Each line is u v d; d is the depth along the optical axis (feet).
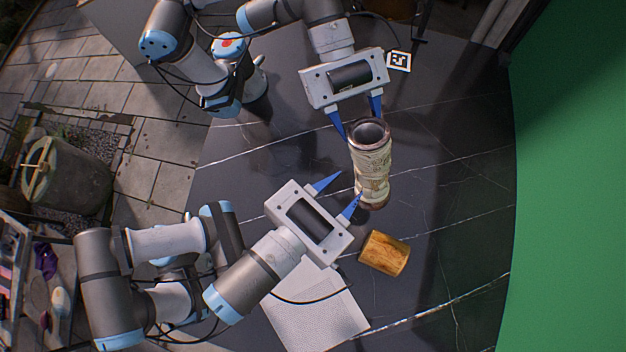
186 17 1.485
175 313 1.442
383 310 2.107
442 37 2.793
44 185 3.807
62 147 4.240
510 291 1.985
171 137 5.873
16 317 2.816
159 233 1.251
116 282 1.000
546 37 1.852
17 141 6.401
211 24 6.765
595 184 1.253
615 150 1.102
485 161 2.375
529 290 1.725
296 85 2.717
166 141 5.857
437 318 2.043
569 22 1.507
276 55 2.843
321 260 1.240
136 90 6.373
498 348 1.854
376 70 1.328
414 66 2.697
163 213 5.404
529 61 2.171
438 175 2.376
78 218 5.545
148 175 5.672
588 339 0.997
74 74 6.949
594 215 1.223
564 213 1.529
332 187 2.418
